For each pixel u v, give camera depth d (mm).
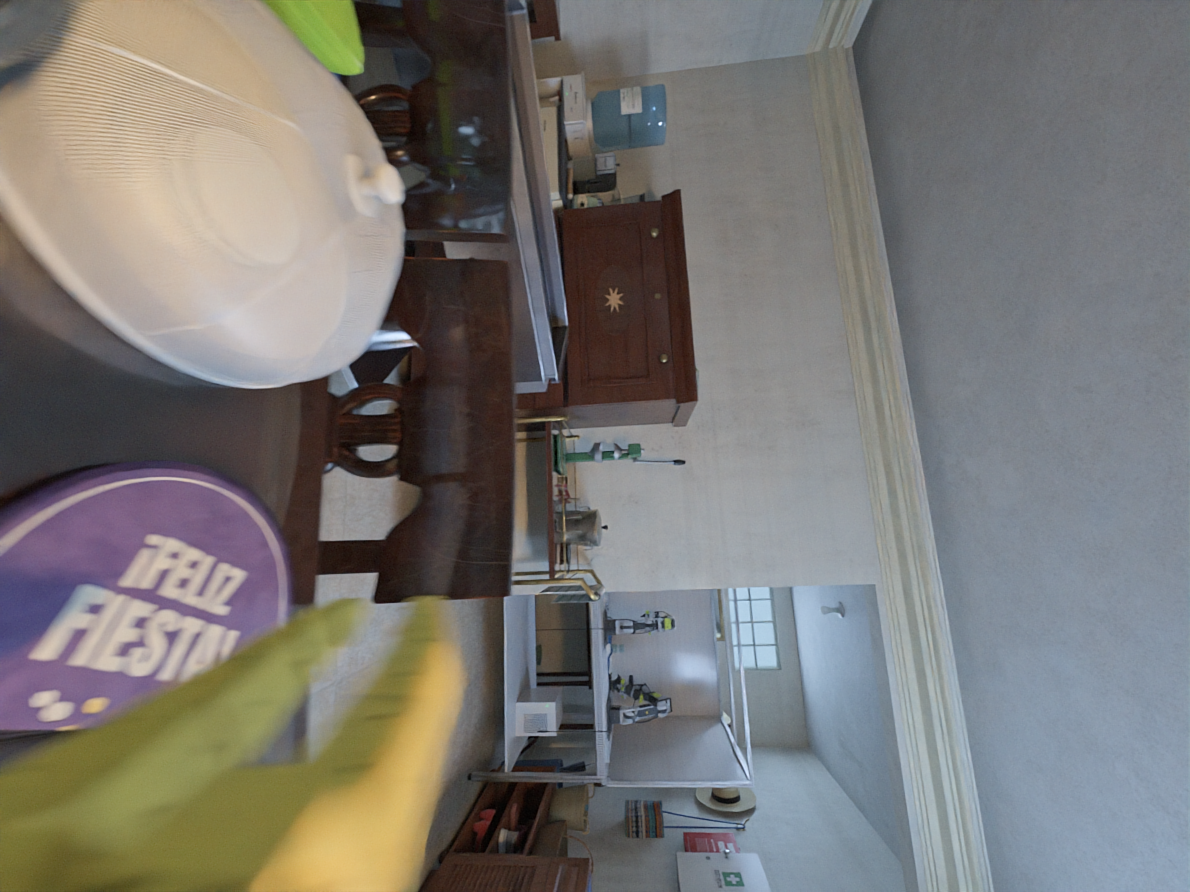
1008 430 1634
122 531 278
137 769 69
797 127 2568
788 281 2419
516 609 3087
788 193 2505
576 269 2046
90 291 270
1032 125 1474
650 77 2715
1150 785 1235
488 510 596
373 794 62
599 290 2017
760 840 2731
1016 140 1536
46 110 242
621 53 2597
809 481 2234
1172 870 1194
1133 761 1275
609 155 2356
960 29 1753
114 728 74
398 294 619
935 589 2052
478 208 655
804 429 2279
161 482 302
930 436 2061
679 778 2620
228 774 54
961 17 1745
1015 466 1613
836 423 2270
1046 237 1448
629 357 1952
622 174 2622
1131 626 1261
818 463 2245
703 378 2372
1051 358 1454
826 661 3368
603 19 2421
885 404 2155
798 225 2467
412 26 702
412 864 2004
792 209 2486
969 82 1723
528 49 1331
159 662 295
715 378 2366
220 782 53
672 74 2704
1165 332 1143
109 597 269
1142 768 1253
